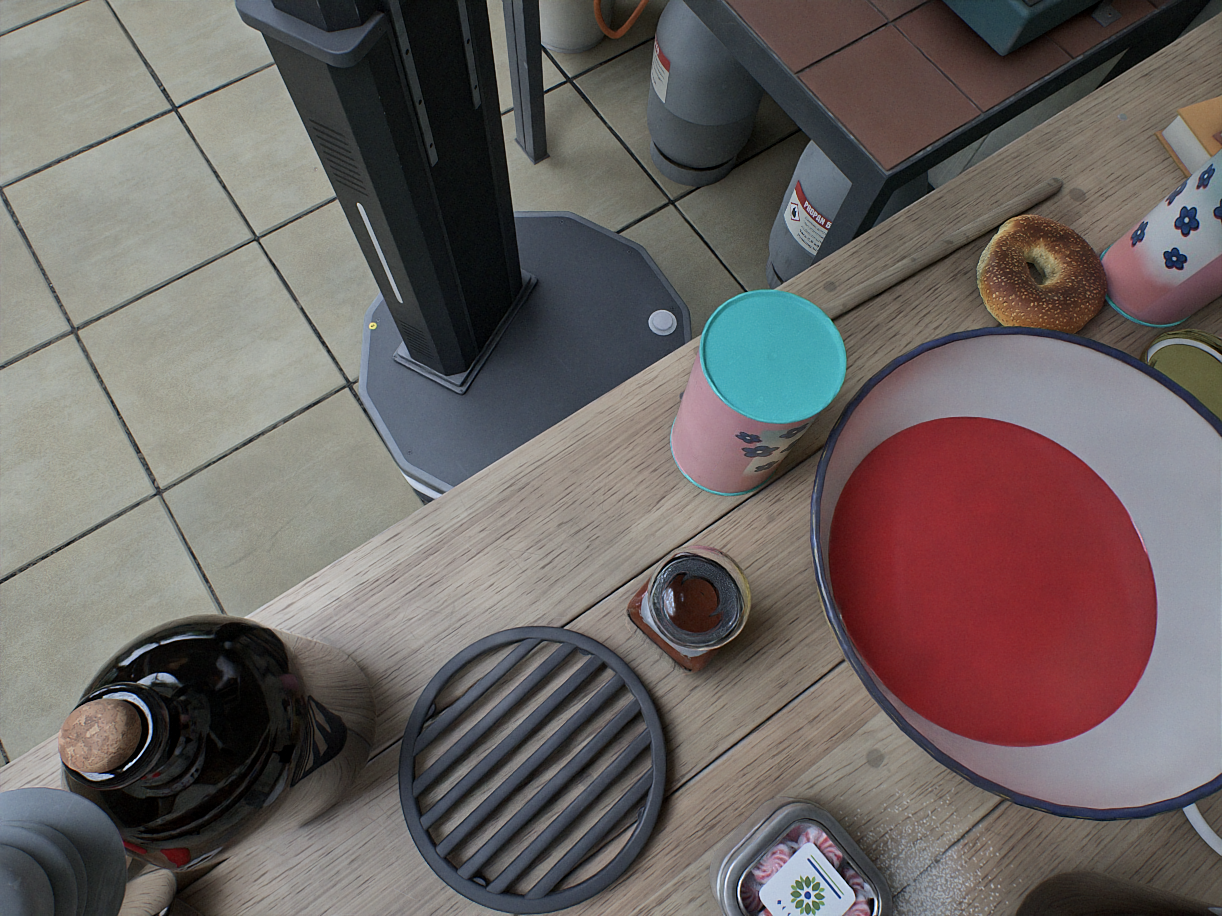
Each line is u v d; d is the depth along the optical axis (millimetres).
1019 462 513
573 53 1822
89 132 1693
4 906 108
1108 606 483
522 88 1538
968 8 855
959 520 498
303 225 1637
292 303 1576
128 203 1638
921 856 467
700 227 1677
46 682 1317
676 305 1317
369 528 1428
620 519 528
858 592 480
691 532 528
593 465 541
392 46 673
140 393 1498
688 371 568
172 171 1669
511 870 440
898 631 473
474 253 1047
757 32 878
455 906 448
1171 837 476
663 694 492
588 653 486
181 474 1448
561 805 468
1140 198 636
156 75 1753
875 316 589
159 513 1421
